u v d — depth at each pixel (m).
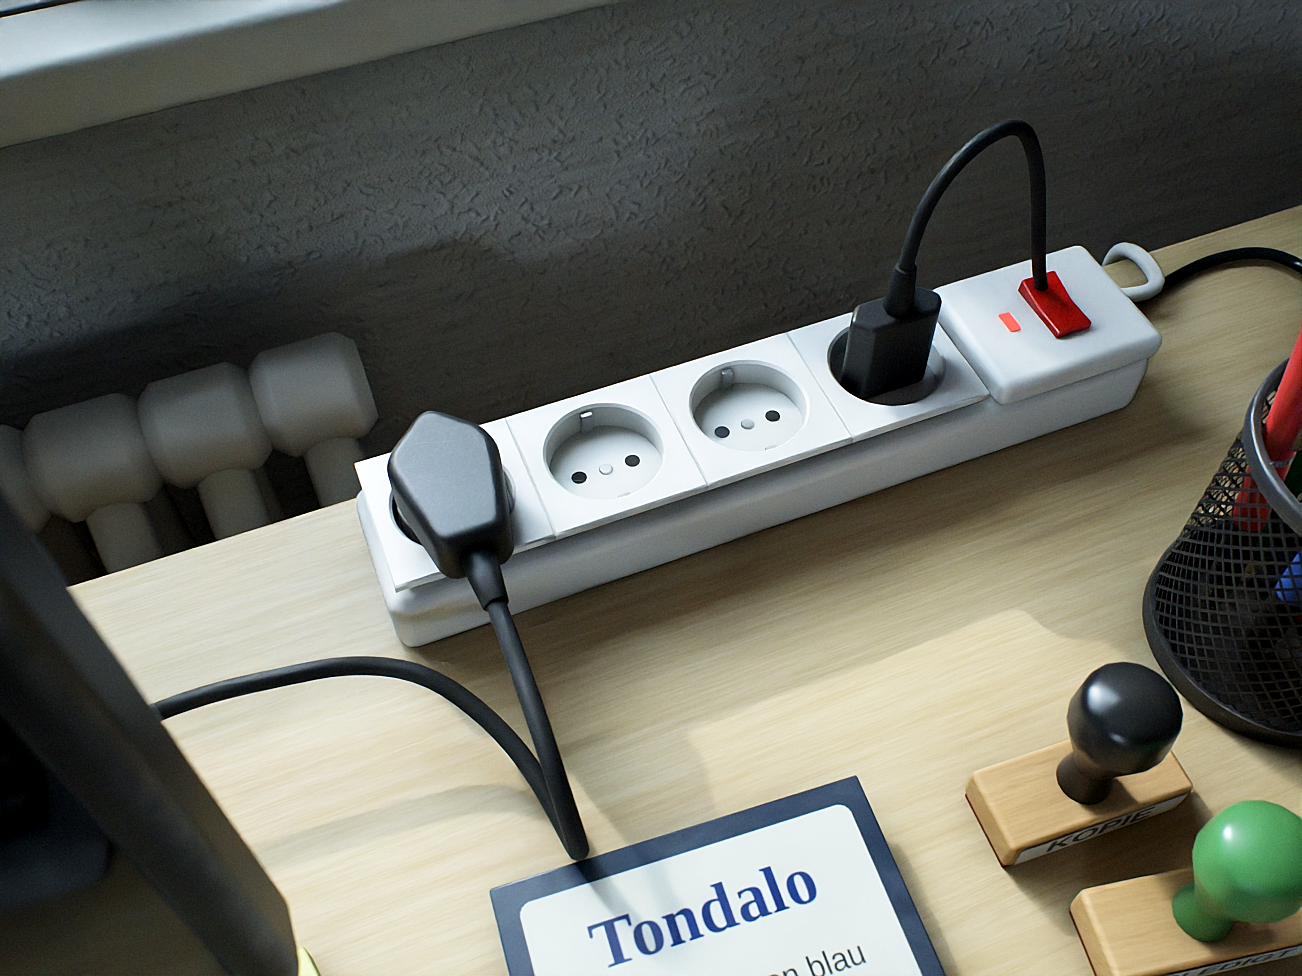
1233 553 0.378
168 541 0.604
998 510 0.442
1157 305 0.500
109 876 0.182
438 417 0.387
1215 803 0.376
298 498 0.699
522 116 0.560
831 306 0.747
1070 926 0.355
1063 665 0.404
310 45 0.453
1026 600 0.419
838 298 0.744
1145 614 0.410
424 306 0.625
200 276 0.561
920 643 0.410
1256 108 0.755
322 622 0.418
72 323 0.555
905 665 0.405
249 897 0.212
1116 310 0.444
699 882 0.349
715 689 0.401
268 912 0.223
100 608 0.423
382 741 0.392
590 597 0.423
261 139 0.520
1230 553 0.379
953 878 0.364
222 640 0.415
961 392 0.422
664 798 0.379
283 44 0.449
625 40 0.550
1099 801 0.358
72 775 0.161
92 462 0.497
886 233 0.715
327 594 0.425
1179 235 0.828
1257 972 0.347
